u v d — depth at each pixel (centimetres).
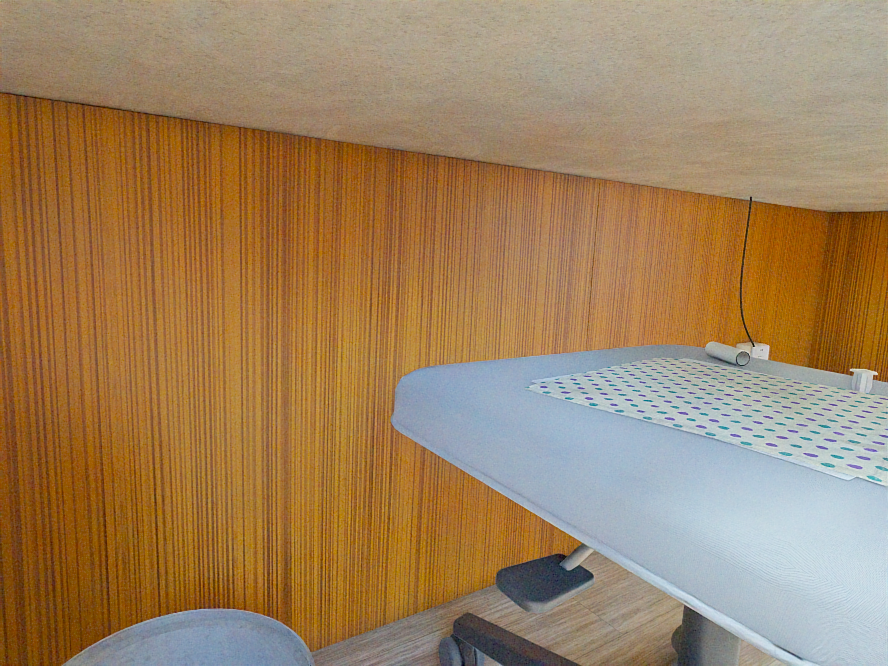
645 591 100.3
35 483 60.3
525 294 94.1
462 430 44.3
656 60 37.1
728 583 26.7
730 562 26.6
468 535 95.0
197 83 48.0
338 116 58.5
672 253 113.9
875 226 139.1
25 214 56.6
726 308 127.4
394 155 77.5
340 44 36.7
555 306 98.3
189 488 69.1
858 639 23.0
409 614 90.6
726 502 29.0
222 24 34.2
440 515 91.1
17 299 57.2
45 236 57.7
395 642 84.8
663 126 56.4
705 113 50.5
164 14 33.0
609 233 103.0
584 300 102.0
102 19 34.2
